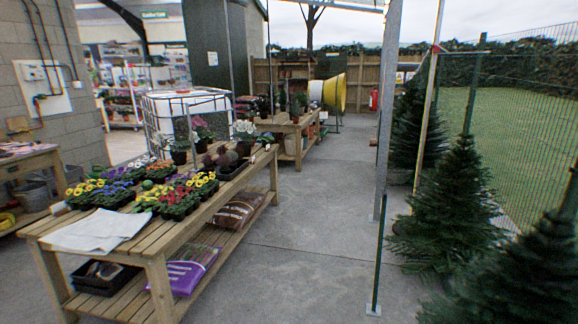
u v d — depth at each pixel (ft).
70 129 13.366
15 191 9.545
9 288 7.368
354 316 6.402
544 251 3.318
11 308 6.773
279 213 10.687
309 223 10.012
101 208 5.986
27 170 8.975
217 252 7.255
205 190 6.392
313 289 7.160
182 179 7.144
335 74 28.201
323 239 9.120
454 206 6.757
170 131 12.118
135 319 5.660
